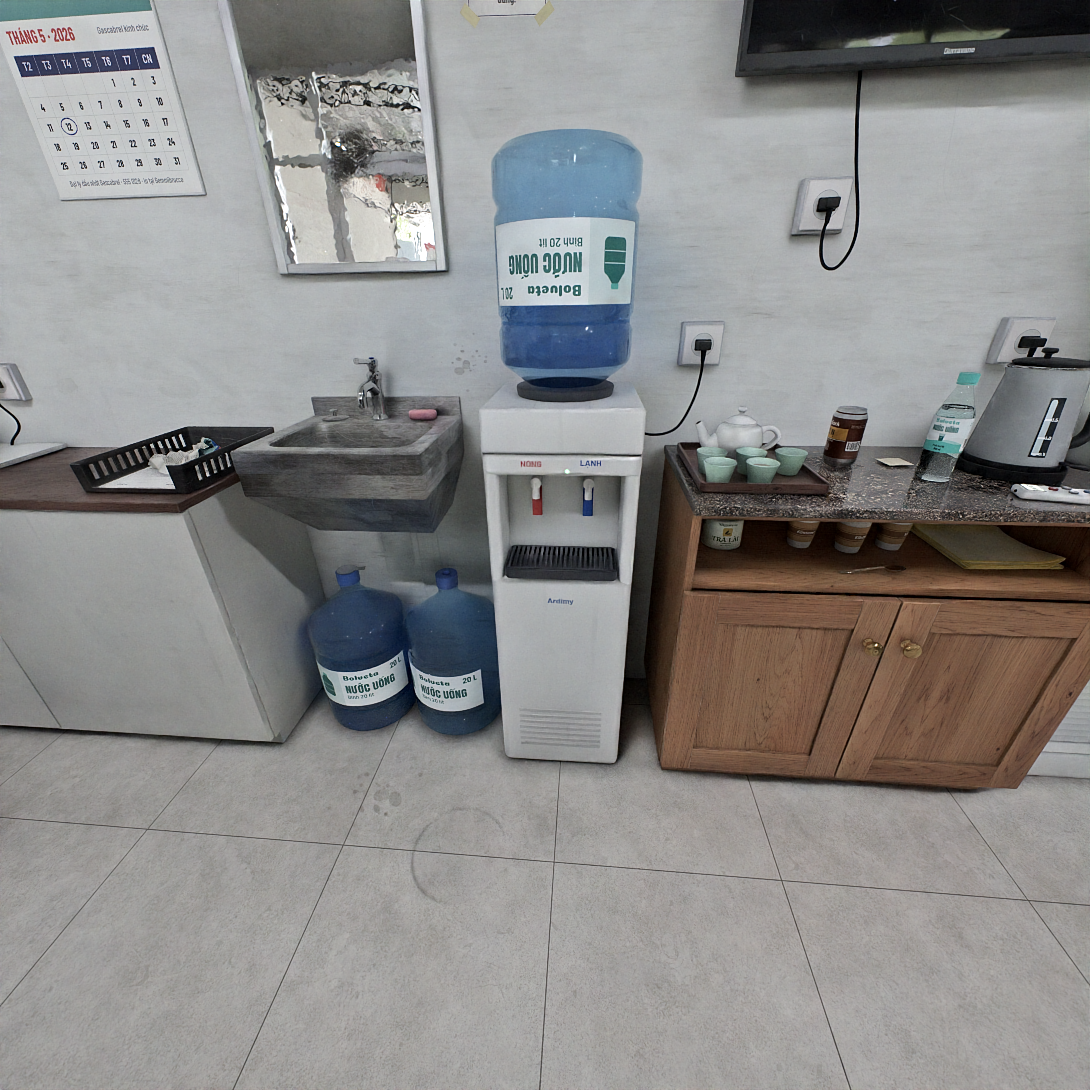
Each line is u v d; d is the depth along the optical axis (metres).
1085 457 1.083
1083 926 0.973
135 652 1.210
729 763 1.194
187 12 0.952
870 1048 0.821
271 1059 0.820
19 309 1.245
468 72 0.956
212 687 1.244
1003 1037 0.830
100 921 1.009
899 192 0.984
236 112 1.018
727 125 0.959
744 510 0.879
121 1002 0.891
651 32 0.908
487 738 1.414
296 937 0.978
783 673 1.063
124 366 1.290
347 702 1.378
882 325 1.094
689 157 0.987
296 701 1.435
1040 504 0.862
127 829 1.185
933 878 1.057
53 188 1.112
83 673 1.262
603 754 1.290
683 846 1.127
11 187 1.119
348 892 1.051
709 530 1.123
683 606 0.998
